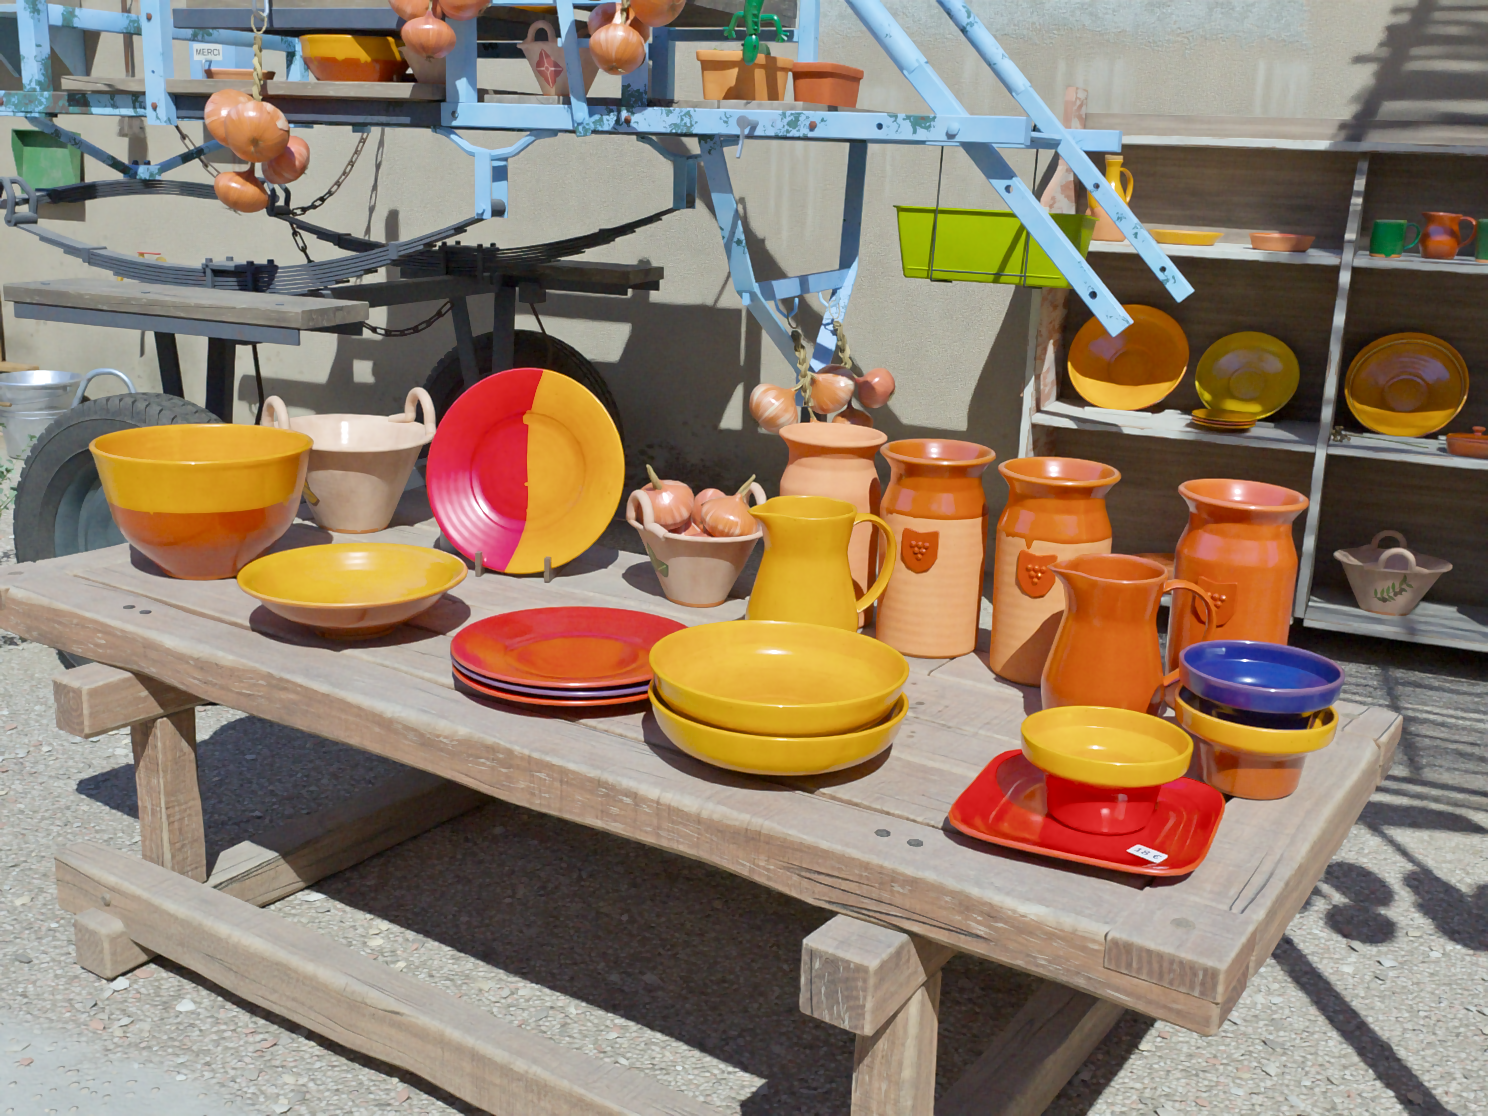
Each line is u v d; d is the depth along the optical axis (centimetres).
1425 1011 196.8
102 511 286.4
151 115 290.3
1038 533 169.0
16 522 290.5
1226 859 132.1
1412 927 218.6
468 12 255.3
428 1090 172.7
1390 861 239.4
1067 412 351.5
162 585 199.5
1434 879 233.9
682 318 417.4
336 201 453.7
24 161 493.4
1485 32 327.7
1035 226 236.6
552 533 209.6
